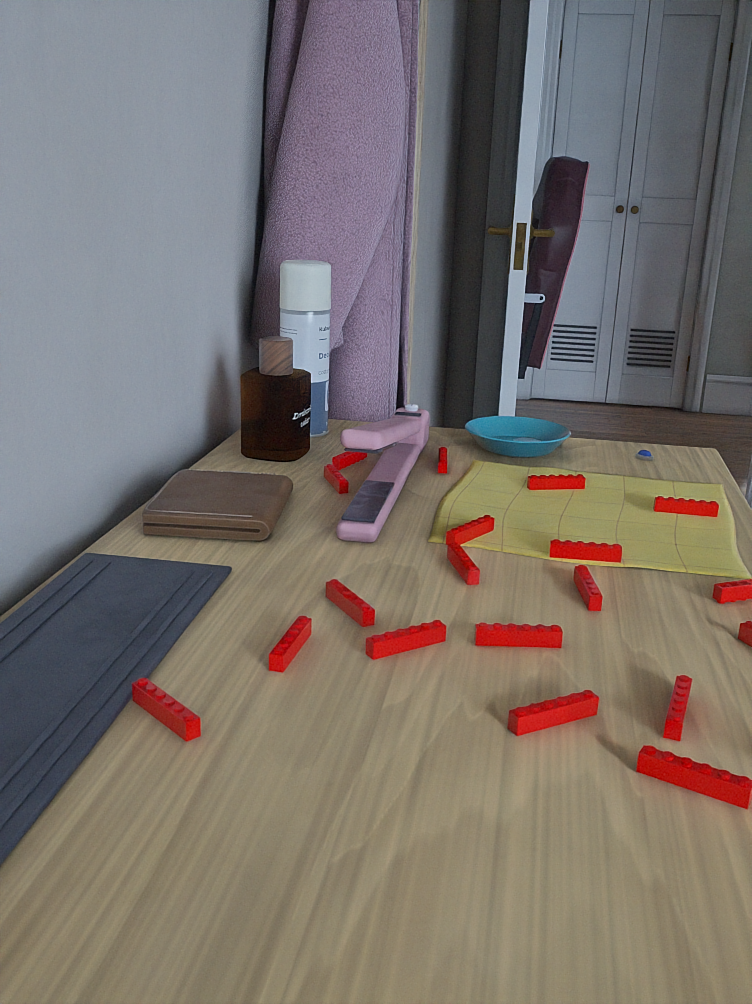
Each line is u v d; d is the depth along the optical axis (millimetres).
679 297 5119
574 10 4797
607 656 544
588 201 5049
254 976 320
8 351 602
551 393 5379
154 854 375
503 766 439
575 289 5199
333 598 598
